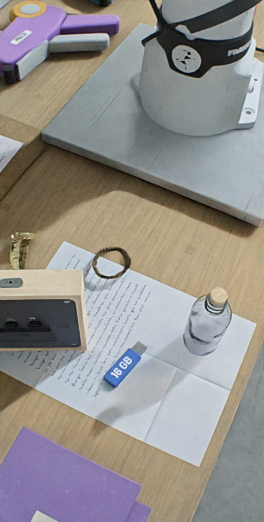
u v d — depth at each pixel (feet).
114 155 2.061
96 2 2.788
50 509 1.217
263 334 1.757
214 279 1.863
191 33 1.773
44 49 2.430
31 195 2.025
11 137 2.174
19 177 2.059
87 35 2.466
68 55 2.524
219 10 1.663
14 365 1.652
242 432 4.346
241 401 4.496
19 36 2.399
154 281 1.846
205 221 1.999
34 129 2.205
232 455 4.235
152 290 1.826
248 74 1.971
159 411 1.598
